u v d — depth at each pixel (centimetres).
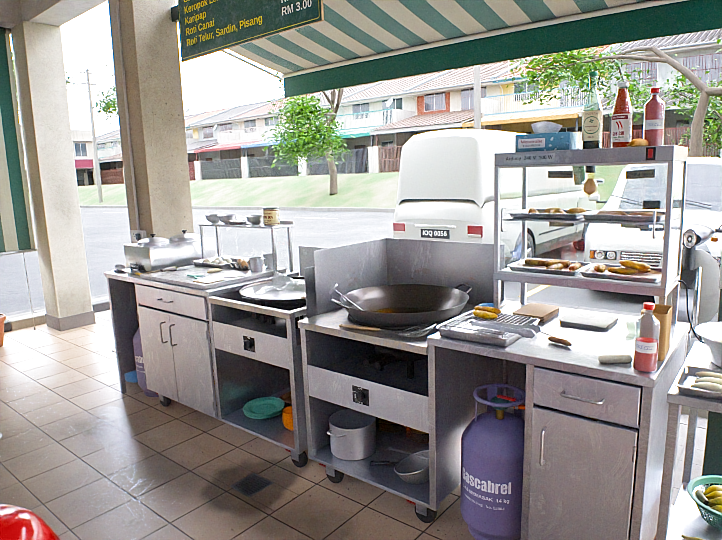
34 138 500.1
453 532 213.8
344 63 417.0
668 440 151.3
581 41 307.7
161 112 384.0
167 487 252.3
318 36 376.4
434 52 368.7
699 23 269.4
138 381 361.4
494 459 194.4
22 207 522.6
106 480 259.1
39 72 495.3
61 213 523.5
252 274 312.6
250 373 309.4
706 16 266.9
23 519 47.8
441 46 364.6
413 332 201.4
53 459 280.1
